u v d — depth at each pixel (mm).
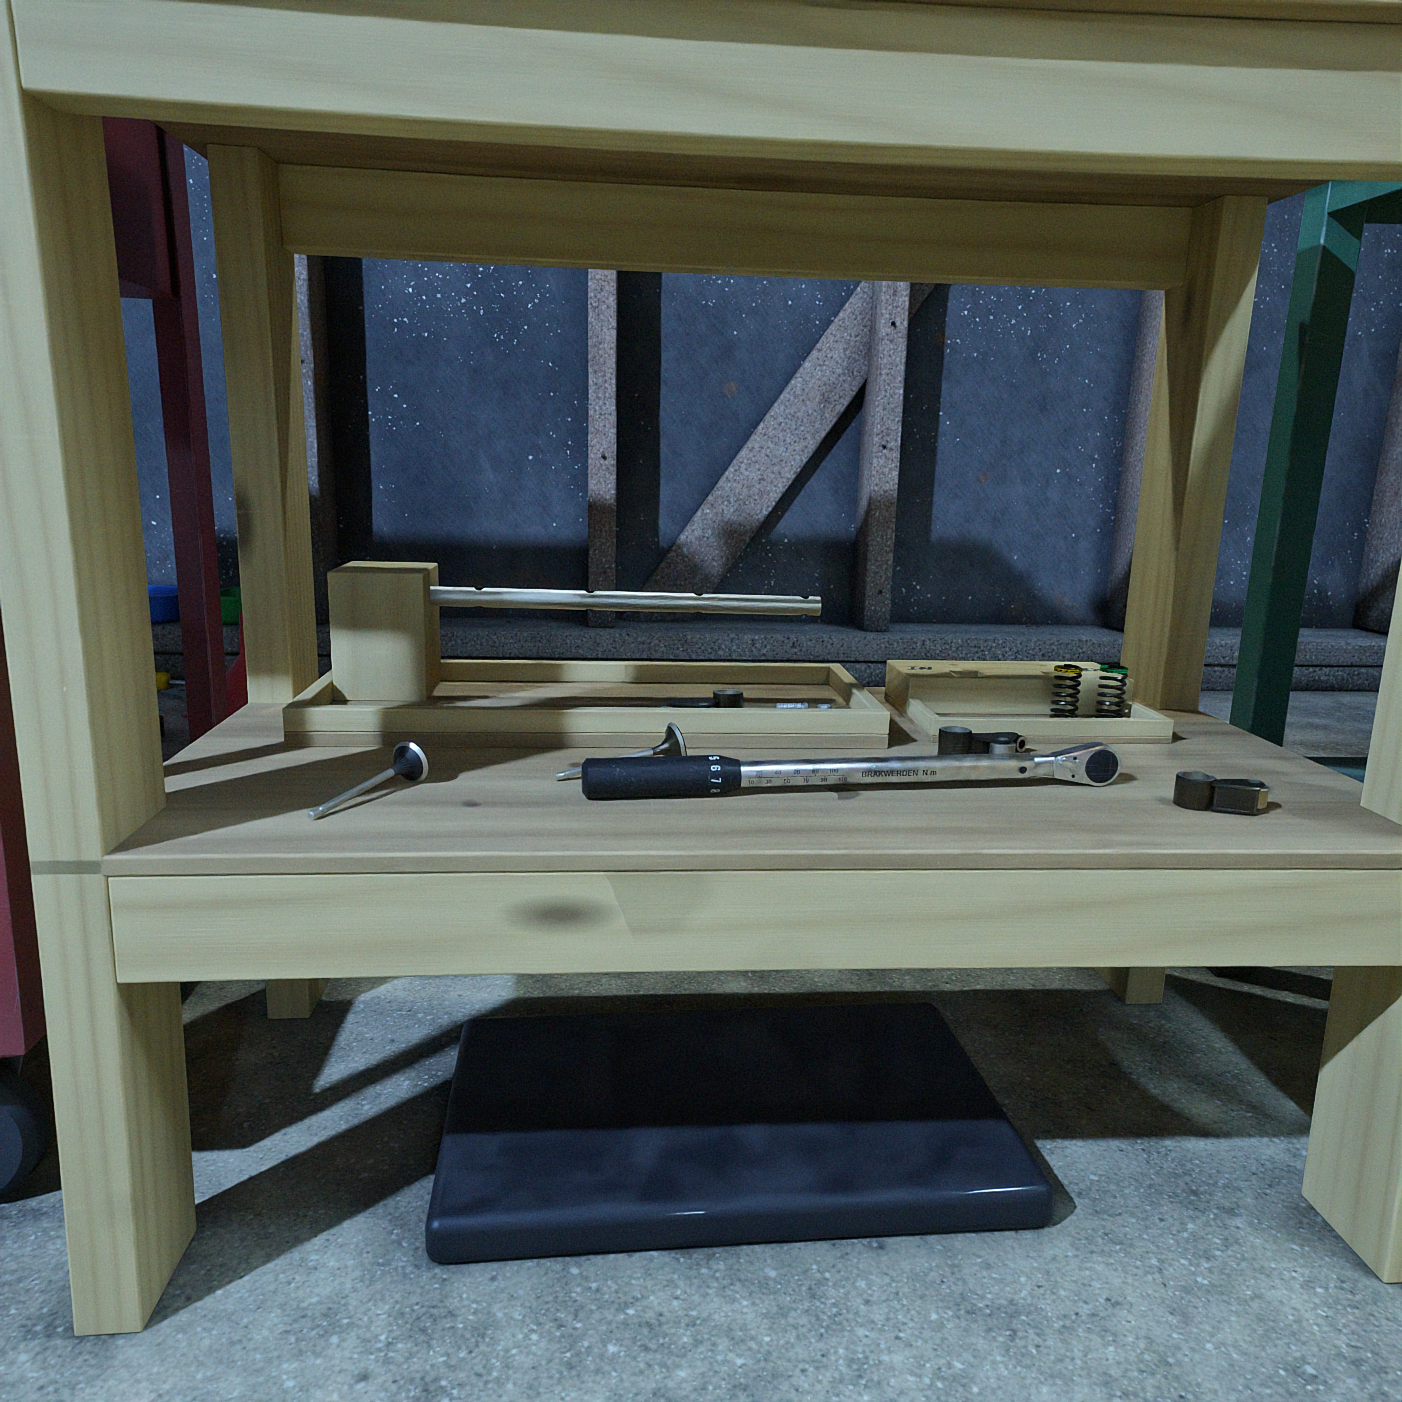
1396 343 1719
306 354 1506
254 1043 999
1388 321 1711
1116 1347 691
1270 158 589
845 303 1636
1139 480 1666
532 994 1097
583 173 925
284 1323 691
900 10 558
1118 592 1728
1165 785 804
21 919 712
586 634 1580
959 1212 773
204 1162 838
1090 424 1708
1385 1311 730
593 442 1563
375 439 1622
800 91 562
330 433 1604
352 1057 980
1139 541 1089
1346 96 585
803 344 1643
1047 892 672
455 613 1687
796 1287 728
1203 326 979
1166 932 684
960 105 570
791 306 1630
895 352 1572
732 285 1616
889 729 942
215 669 1047
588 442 1565
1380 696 753
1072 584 1760
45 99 548
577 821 692
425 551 1663
